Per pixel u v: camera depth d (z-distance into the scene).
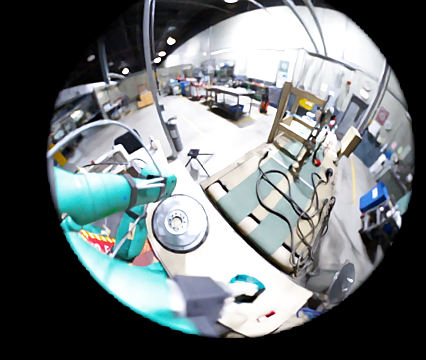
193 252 0.274
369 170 1.829
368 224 0.587
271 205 0.470
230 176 0.585
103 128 2.986
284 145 0.813
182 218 0.352
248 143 2.274
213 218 0.383
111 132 2.599
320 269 0.479
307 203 0.466
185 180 0.499
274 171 0.620
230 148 2.126
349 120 2.277
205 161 1.850
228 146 2.166
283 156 0.719
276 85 3.847
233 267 0.244
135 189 0.122
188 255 0.261
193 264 0.238
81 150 1.697
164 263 0.214
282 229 0.379
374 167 1.553
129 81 4.994
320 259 0.649
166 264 0.213
